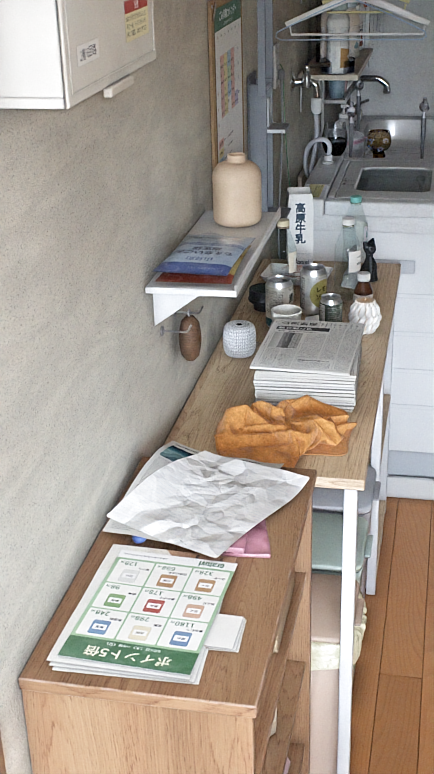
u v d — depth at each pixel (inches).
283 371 85.93
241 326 96.29
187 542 65.04
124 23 53.99
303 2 142.85
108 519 68.97
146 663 55.46
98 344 65.36
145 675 54.93
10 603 53.91
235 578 62.68
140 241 73.04
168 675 54.71
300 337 91.58
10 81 46.95
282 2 125.81
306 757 83.88
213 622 58.55
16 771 56.15
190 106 84.67
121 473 71.94
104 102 63.68
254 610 59.86
